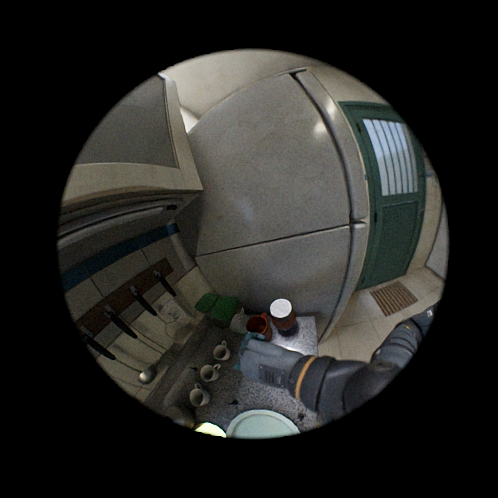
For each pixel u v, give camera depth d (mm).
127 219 82
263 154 162
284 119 109
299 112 90
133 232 171
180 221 327
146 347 119
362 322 482
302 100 69
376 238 536
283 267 272
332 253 208
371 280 701
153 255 265
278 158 159
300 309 339
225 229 276
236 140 158
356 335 421
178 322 268
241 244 282
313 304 305
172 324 247
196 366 188
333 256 210
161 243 303
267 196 204
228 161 188
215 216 268
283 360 68
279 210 210
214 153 185
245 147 163
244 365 81
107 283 97
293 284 289
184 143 142
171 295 292
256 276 320
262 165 175
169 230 344
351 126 236
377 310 457
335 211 168
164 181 114
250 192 211
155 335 170
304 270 255
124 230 125
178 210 249
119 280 135
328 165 132
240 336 318
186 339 264
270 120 117
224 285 410
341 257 203
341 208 160
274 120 115
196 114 430
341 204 156
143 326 150
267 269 293
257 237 256
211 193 239
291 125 113
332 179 142
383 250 536
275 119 113
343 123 69
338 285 238
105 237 80
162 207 145
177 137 120
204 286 463
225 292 438
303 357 63
